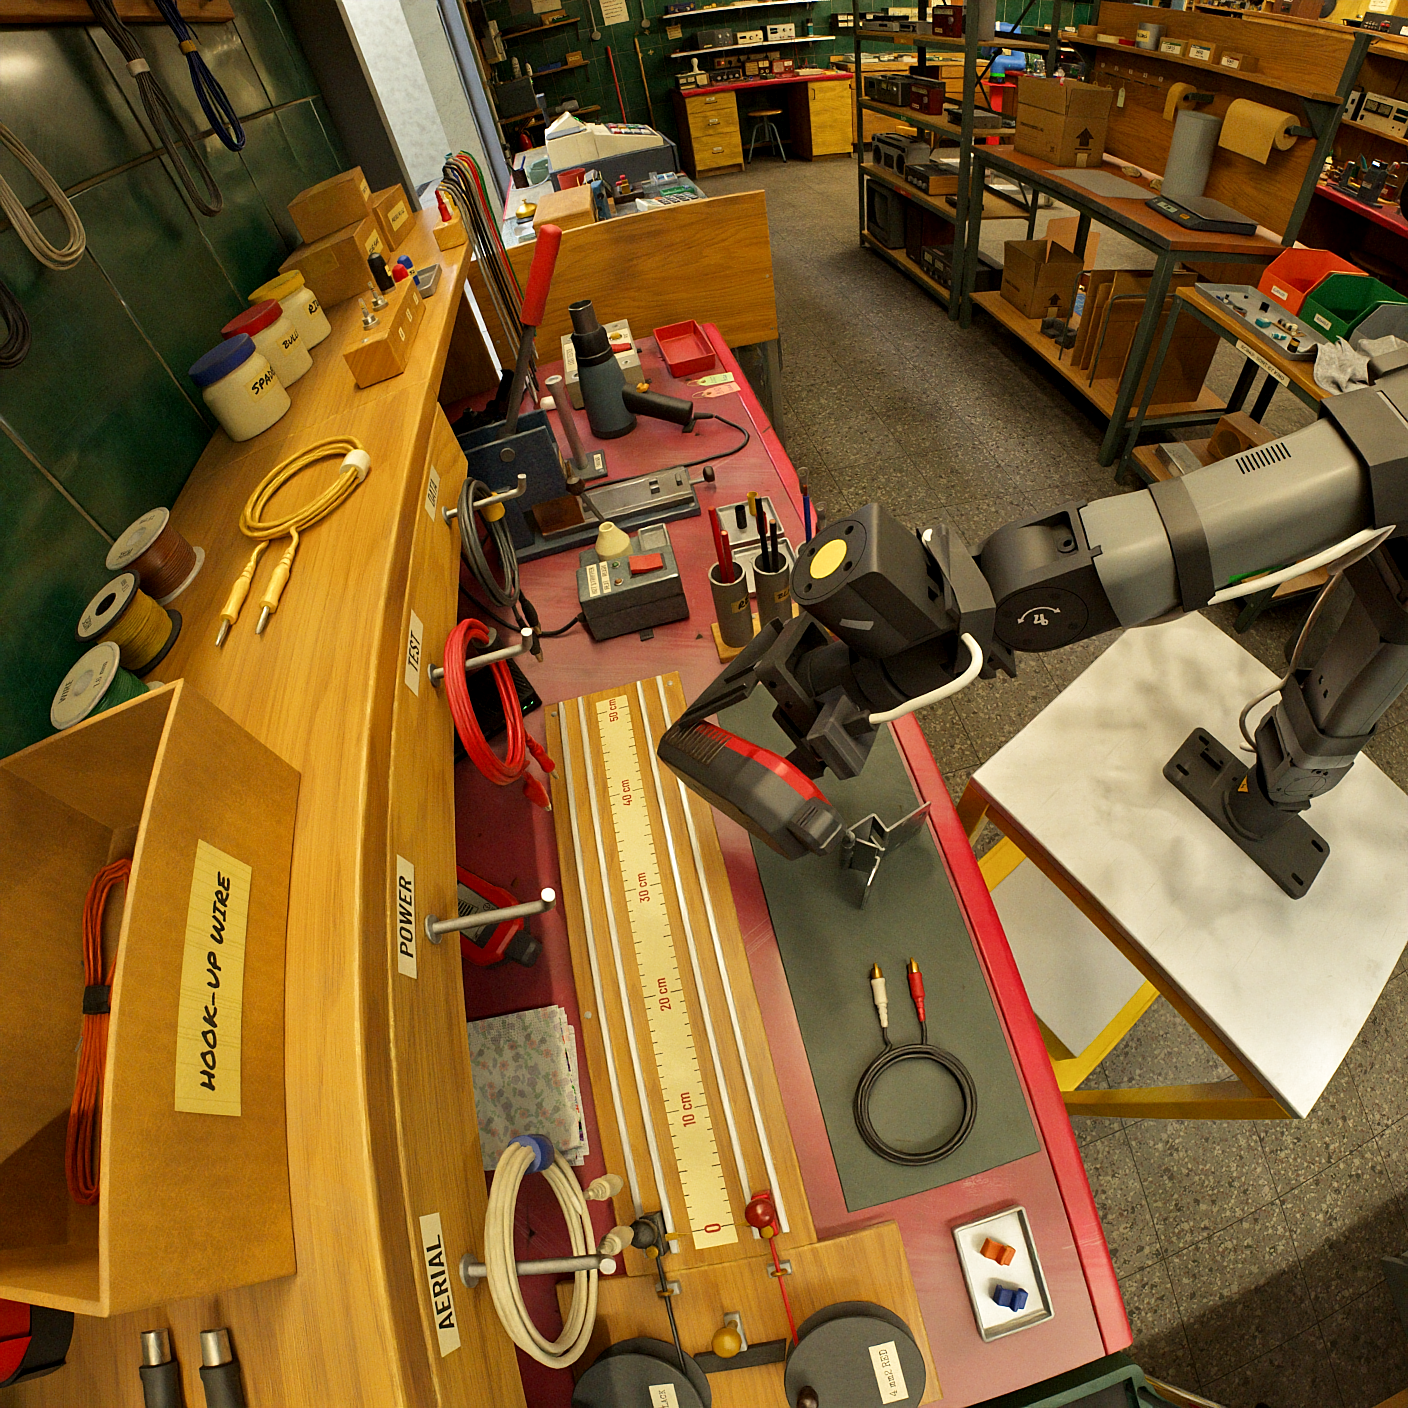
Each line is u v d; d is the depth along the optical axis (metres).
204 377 0.390
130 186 0.351
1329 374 1.050
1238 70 1.059
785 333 2.738
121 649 0.295
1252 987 0.438
